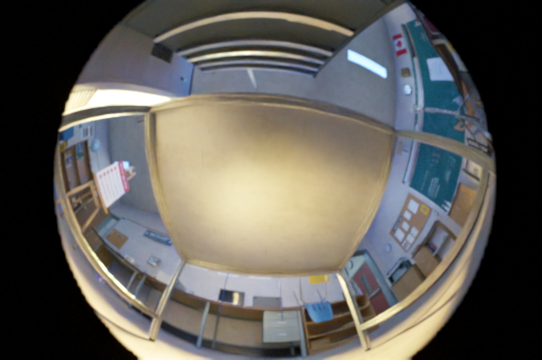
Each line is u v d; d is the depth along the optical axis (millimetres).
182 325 916
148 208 3184
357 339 688
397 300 1243
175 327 799
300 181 574
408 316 318
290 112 468
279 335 839
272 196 596
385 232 2658
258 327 1264
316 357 438
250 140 504
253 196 593
